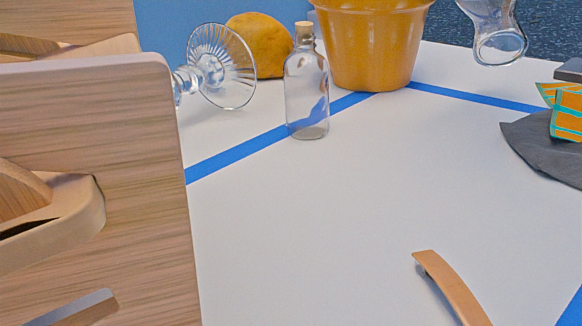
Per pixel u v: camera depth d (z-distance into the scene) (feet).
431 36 12.243
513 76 2.376
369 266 1.255
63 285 0.790
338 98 2.161
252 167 1.667
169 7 2.279
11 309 0.778
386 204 1.483
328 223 1.405
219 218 1.428
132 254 0.807
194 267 0.848
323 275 1.228
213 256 1.290
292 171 1.644
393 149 1.771
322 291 1.183
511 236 1.357
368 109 2.063
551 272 1.240
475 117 1.994
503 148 1.776
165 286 0.843
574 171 1.571
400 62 2.163
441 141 1.822
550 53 11.072
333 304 1.148
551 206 1.476
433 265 1.190
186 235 0.825
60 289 0.790
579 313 1.130
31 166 0.721
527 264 1.264
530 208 1.467
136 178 0.770
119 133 0.741
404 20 2.073
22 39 1.258
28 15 1.210
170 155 0.774
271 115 2.014
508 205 1.479
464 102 2.121
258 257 1.285
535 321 1.109
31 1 1.203
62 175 0.766
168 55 2.324
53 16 1.225
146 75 0.726
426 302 1.153
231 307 1.143
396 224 1.400
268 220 1.418
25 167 0.719
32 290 0.778
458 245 1.324
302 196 1.520
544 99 2.130
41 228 0.670
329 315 1.121
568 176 1.574
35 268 0.769
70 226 0.680
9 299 0.772
